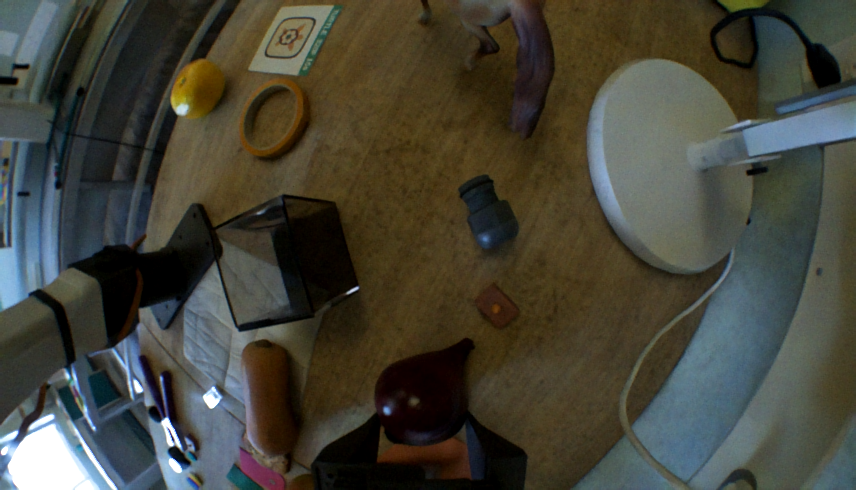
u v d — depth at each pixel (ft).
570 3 0.633
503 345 0.757
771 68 0.433
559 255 0.717
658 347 0.692
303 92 0.750
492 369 0.767
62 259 1.779
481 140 0.718
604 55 0.641
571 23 0.643
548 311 0.733
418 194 0.752
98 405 4.403
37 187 2.003
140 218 4.472
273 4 0.760
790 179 0.395
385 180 0.761
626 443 0.704
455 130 0.725
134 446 4.984
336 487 0.345
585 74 0.658
